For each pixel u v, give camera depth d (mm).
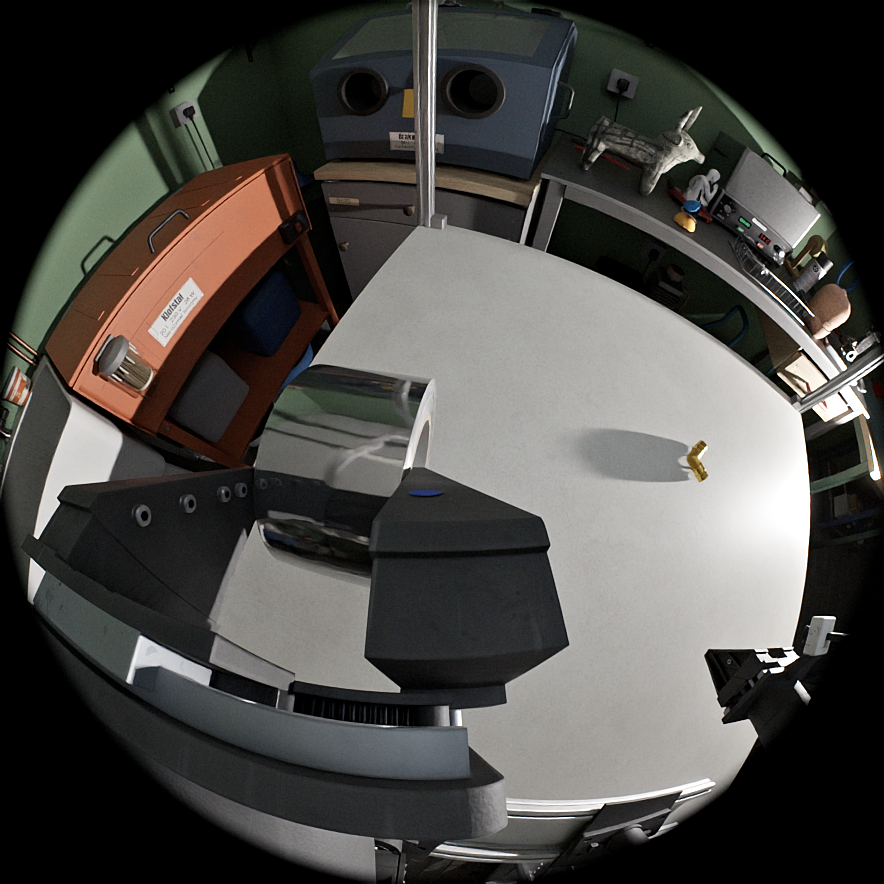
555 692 295
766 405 458
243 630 308
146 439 799
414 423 120
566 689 296
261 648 302
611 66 336
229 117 523
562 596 341
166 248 372
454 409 423
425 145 385
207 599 75
